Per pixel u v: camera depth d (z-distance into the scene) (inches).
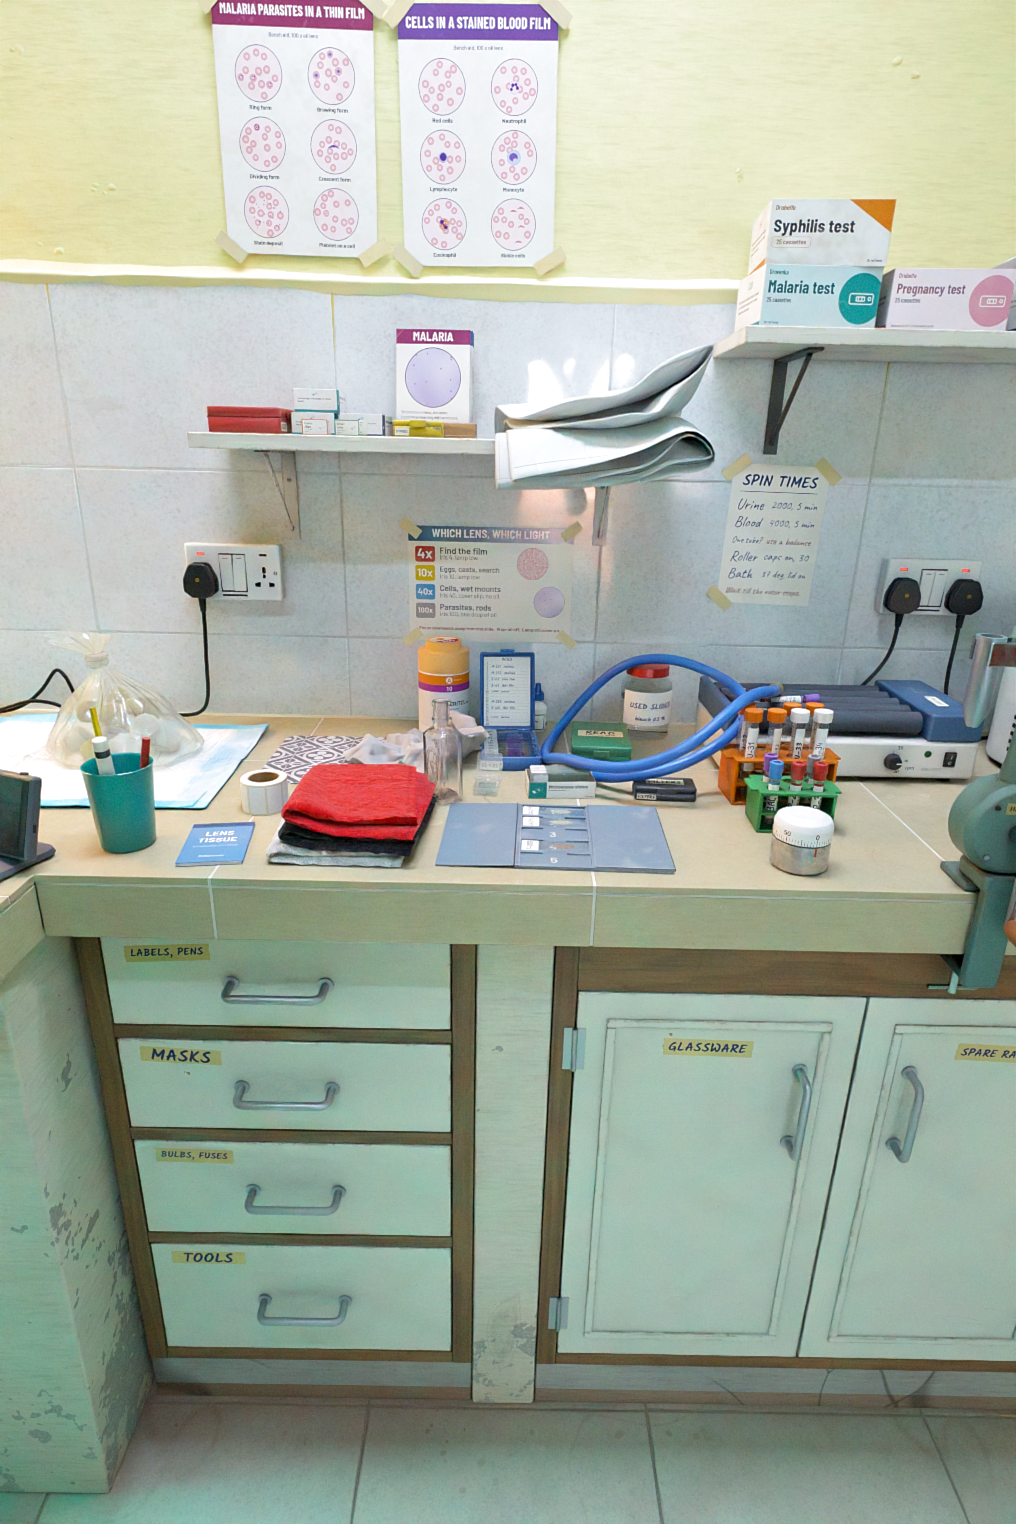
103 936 35.45
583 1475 45.10
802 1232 43.75
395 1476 44.87
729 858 37.22
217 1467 45.09
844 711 45.93
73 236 46.79
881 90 44.41
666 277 47.37
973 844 33.12
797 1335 46.37
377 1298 45.46
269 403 49.31
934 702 47.24
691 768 47.98
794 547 52.03
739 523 51.55
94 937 37.72
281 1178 42.56
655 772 43.12
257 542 52.04
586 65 44.06
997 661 30.82
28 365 48.65
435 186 45.74
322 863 35.63
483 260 46.95
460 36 43.48
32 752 46.70
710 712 49.20
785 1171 42.34
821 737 42.27
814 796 39.10
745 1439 46.93
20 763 45.38
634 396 42.15
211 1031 39.49
